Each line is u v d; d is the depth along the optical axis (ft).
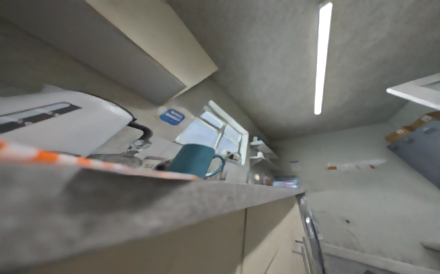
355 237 3.917
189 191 0.253
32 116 0.492
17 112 0.472
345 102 5.056
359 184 4.885
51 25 0.997
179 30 1.812
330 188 5.273
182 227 0.310
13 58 0.949
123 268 0.204
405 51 3.156
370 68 3.627
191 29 2.906
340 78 3.992
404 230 3.565
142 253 0.230
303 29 2.814
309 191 5.591
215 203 0.307
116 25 0.991
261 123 7.003
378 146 5.585
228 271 0.392
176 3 2.498
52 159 0.210
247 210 0.618
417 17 2.541
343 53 3.266
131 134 1.468
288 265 0.873
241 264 0.463
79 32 1.036
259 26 2.796
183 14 2.655
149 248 0.241
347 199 4.720
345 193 4.889
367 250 3.620
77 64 1.261
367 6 2.422
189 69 1.714
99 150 1.187
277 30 2.852
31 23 0.990
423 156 3.823
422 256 3.140
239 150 4.866
